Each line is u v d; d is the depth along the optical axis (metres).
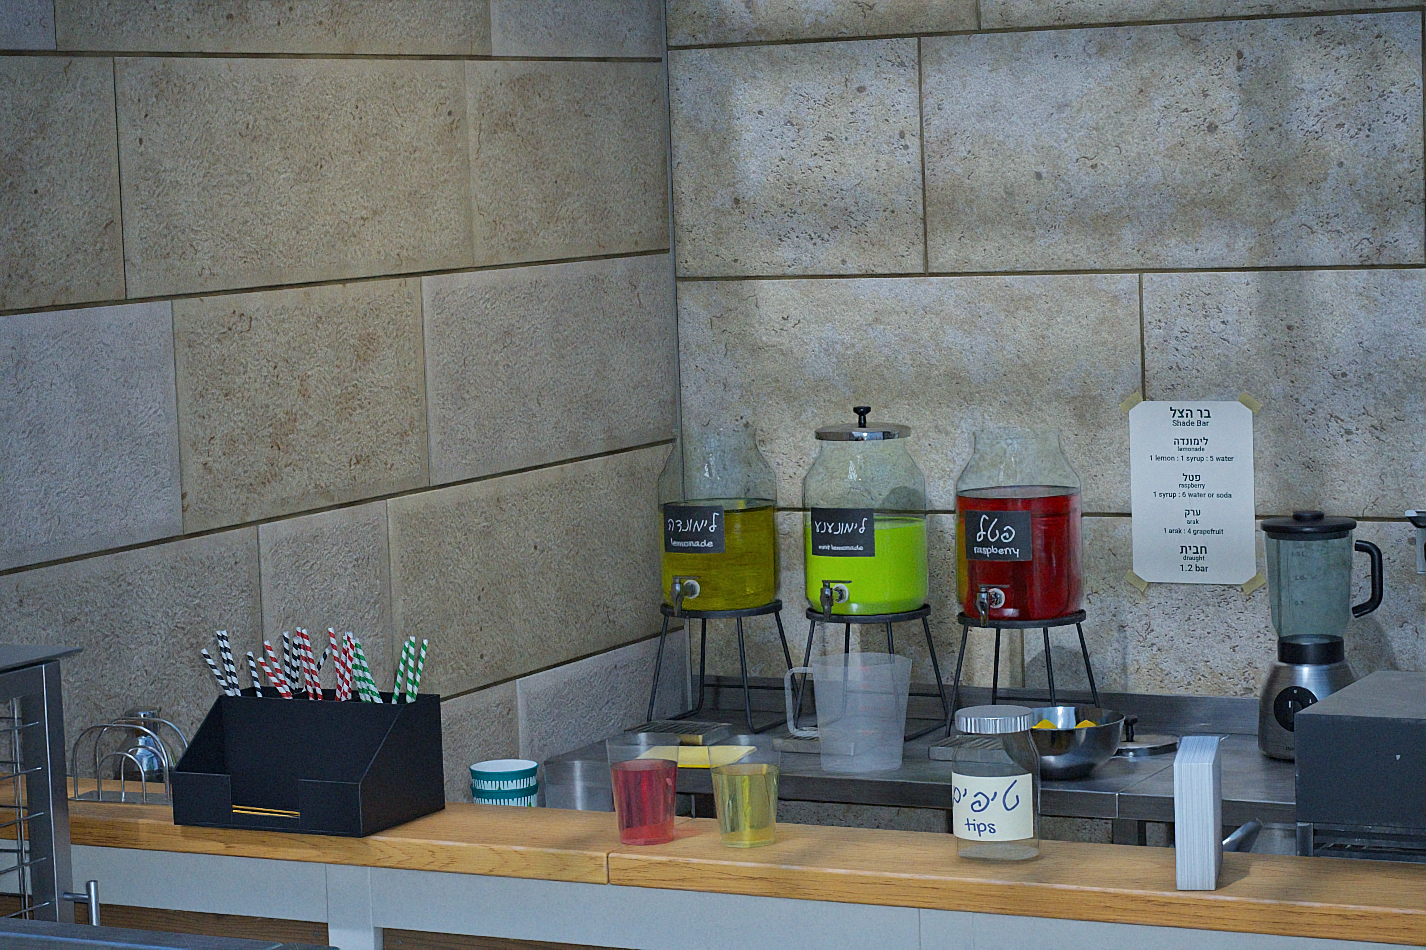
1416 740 3.365
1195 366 5.521
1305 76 5.387
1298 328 5.435
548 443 5.567
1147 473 5.575
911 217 5.724
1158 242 5.528
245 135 4.807
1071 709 5.323
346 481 5.045
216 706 3.858
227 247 4.772
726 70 5.855
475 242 5.360
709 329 5.921
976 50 5.639
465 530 5.341
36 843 3.734
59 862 3.732
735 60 5.845
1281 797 4.991
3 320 4.344
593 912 3.631
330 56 5.004
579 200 5.650
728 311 5.900
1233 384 5.494
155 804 3.906
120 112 4.555
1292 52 5.393
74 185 4.471
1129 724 5.427
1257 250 5.453
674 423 5.952
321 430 4.986
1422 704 3.446
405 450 5.187
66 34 4.451
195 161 4.704
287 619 4.912
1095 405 5.606
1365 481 5.410
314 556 4.972
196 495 4.716
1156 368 5.552
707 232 5.904
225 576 4.778
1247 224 5.456
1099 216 5.570
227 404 4.778
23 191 4.379
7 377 4.352
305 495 4.951
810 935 3.514
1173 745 5.391
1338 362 5.410
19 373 4.373
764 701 5.918
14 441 4.366
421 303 5.231
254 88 4.826
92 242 4.506
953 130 5.673
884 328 5.767
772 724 5.752
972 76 5.647
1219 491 5.521
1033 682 5.709
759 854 3.517
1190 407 5.529
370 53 5.089
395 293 5.158
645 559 5.863
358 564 5.074
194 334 4.708
